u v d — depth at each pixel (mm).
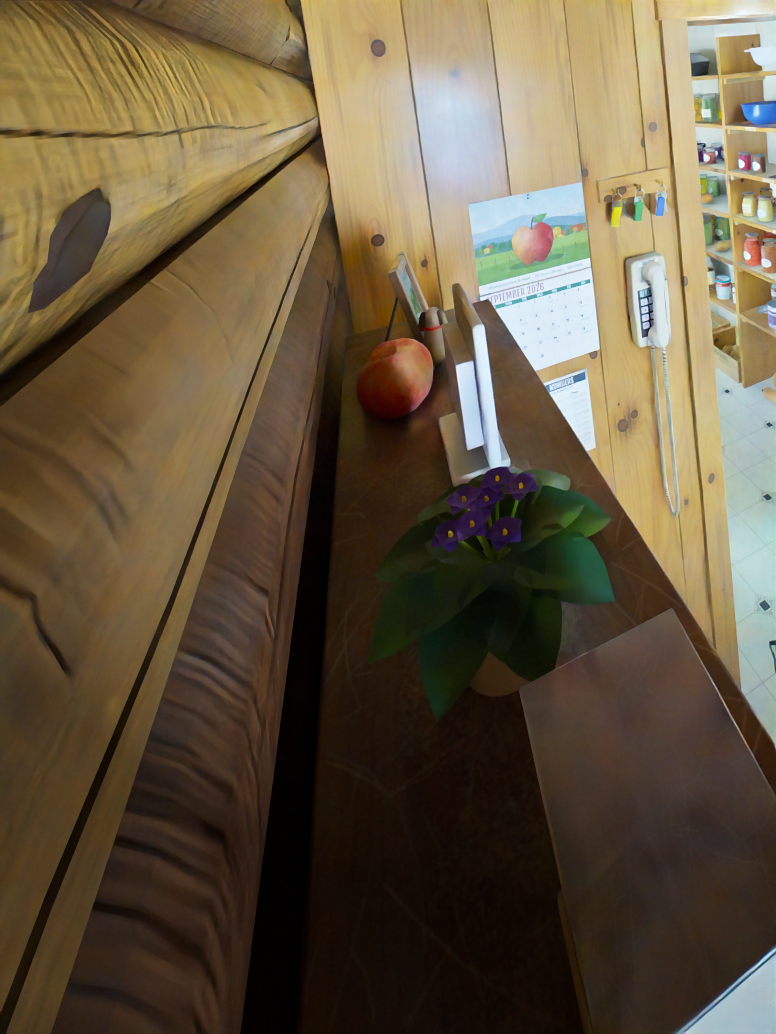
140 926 158
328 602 392
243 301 338
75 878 119
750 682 1554
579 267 1251
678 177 1342
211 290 303
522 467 509
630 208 1306
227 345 289
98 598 144
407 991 217
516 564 327
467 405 495
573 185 1234
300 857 286
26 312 152
